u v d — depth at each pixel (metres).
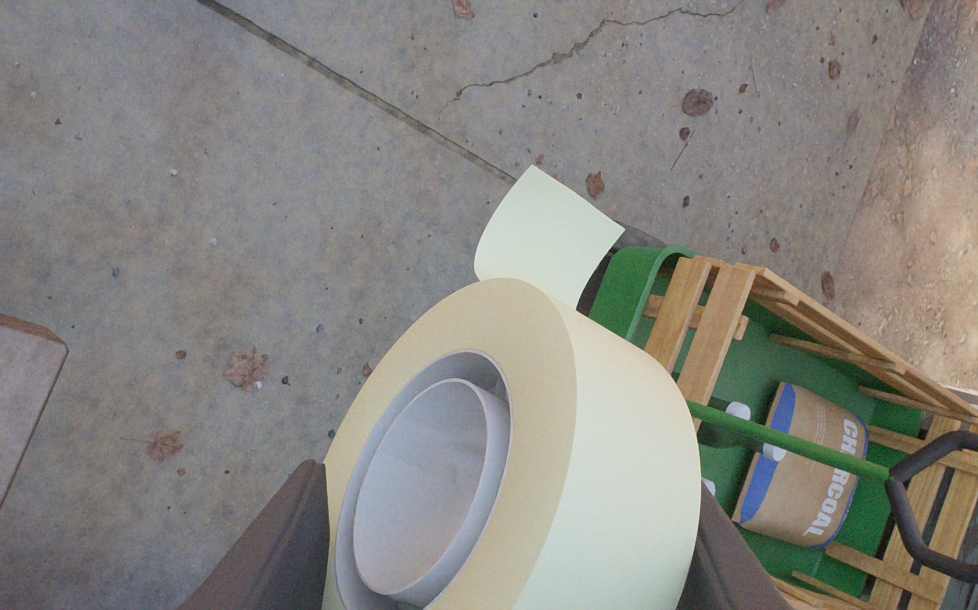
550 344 0.104
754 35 1.832
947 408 1.717
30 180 1.097
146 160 1.173
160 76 1.166
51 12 1.080
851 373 1.768
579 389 0.096
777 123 1.922
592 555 0.092
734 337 1.181
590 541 0.092
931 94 2.261
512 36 1.481
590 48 1.583
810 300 1.271
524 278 0.132
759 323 1.605
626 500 0.095
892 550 1.762
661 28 1.676
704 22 1.740
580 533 0.091
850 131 2.083
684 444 0.104
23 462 1.146
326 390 1.386
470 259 1.506
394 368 0.131
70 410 1.169
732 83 1.817
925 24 2.191
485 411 0.108
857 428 1.731
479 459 0.131
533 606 0.089
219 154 1.228
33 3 1.068
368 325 1.411
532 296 0.111
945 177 2.367
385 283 1.416
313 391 1.373
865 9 2.039
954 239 2.447
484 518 0.102
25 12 1.064
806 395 1.648
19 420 0.371
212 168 1.225
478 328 0.118
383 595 0.108
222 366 1.281
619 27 1.615
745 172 1.887
